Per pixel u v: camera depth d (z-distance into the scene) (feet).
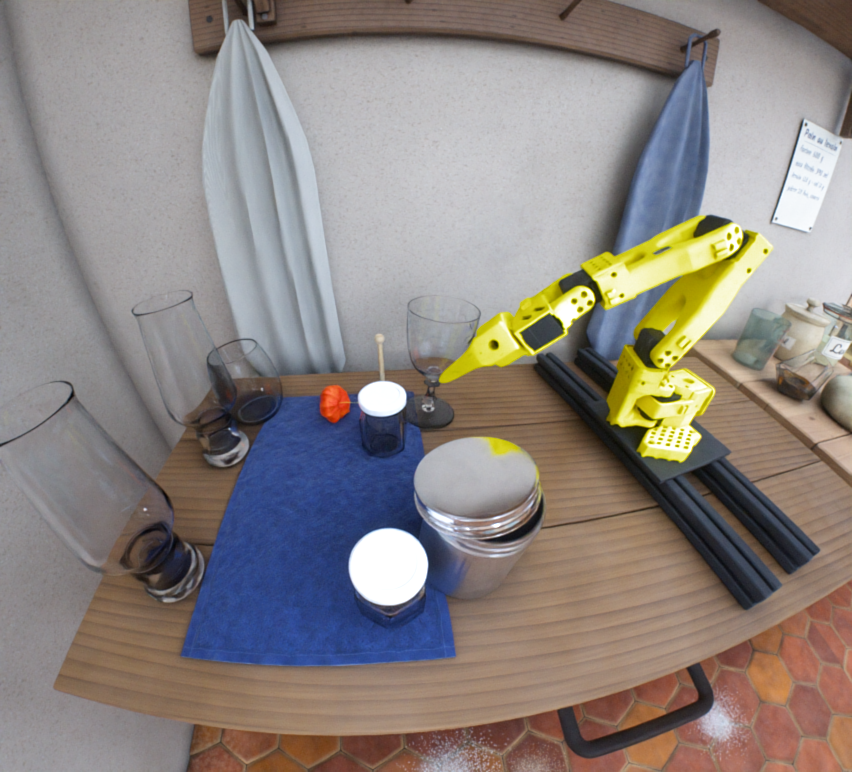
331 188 1.485
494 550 0.603
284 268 1.512
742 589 0.661
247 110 1.091
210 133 1.122
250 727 0.525
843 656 1.702
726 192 1.503
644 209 1.423
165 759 1.492
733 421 1.306
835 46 0.837
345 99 1.249
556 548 0.895
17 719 0.747
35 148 1.105
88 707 1.128
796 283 1.883
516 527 0.597
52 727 0.886
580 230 1.663
